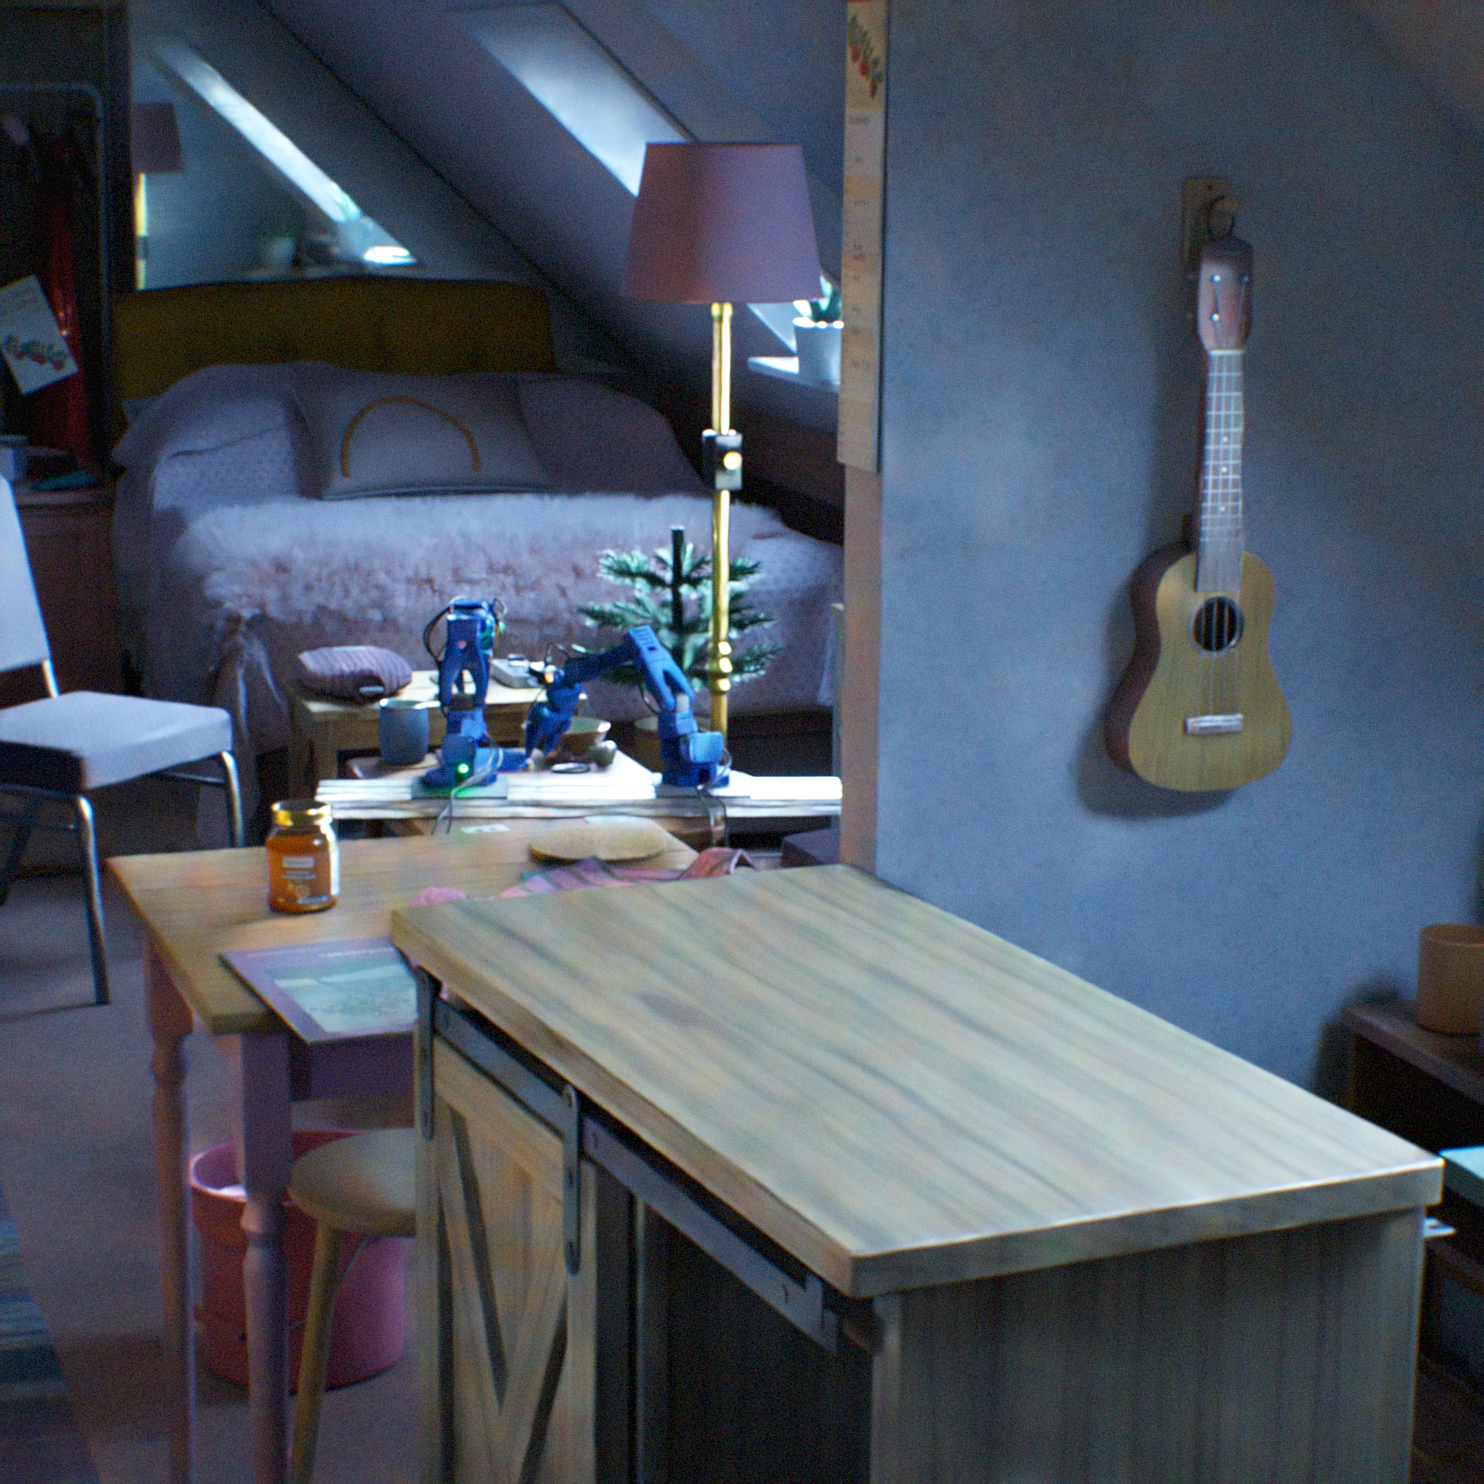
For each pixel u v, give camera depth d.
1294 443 3.230
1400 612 3.306
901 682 3.145
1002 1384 2.095
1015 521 3.150
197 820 6.512
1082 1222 2.072
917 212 3.056
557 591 6.563
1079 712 3.213
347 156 8.331
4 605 6.057
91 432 8.176
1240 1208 2.123
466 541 6.593
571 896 2.871
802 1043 2.441
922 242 3.063
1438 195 3.226
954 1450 2.090
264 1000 3.046
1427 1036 3.238
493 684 6.346
